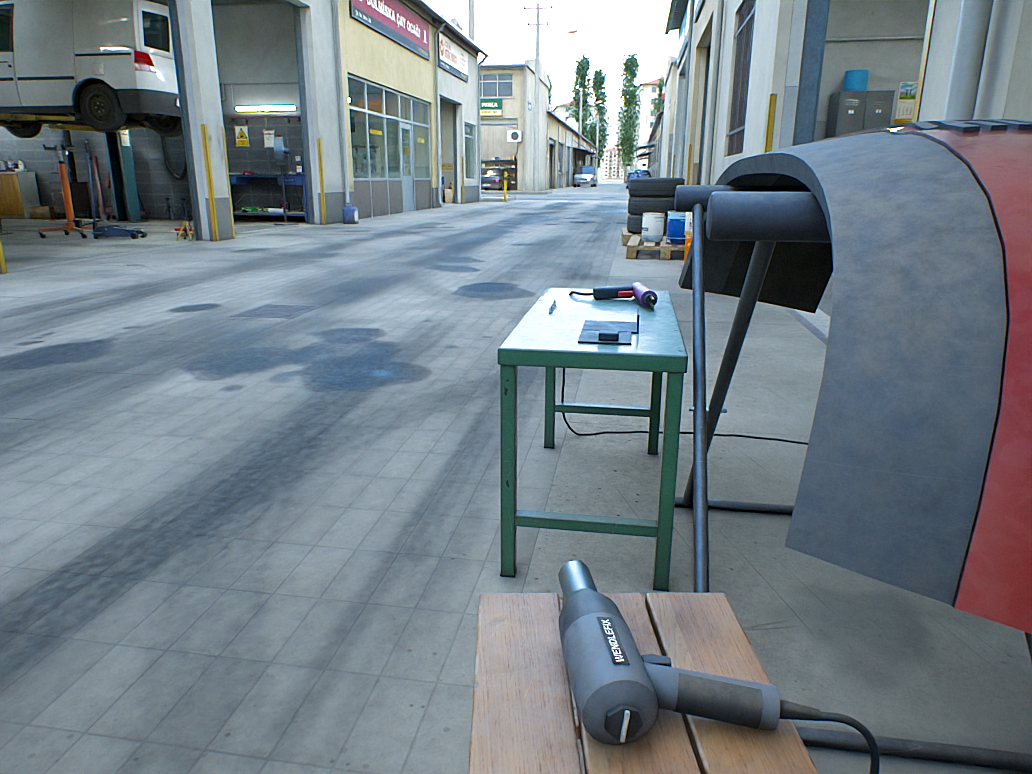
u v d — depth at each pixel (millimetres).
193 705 1144
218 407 2622
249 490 1925
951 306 584
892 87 8644
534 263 7045
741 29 7656
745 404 2667
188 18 8636
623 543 1651
